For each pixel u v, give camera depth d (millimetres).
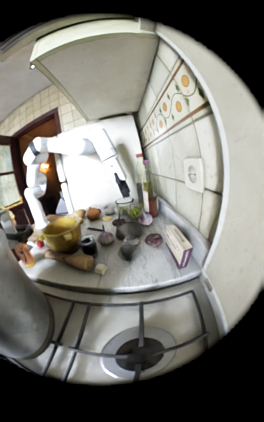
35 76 666
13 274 96
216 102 51
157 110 293
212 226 155
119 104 426
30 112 1140
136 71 189
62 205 1685
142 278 204
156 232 358
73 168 704
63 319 139
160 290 172
